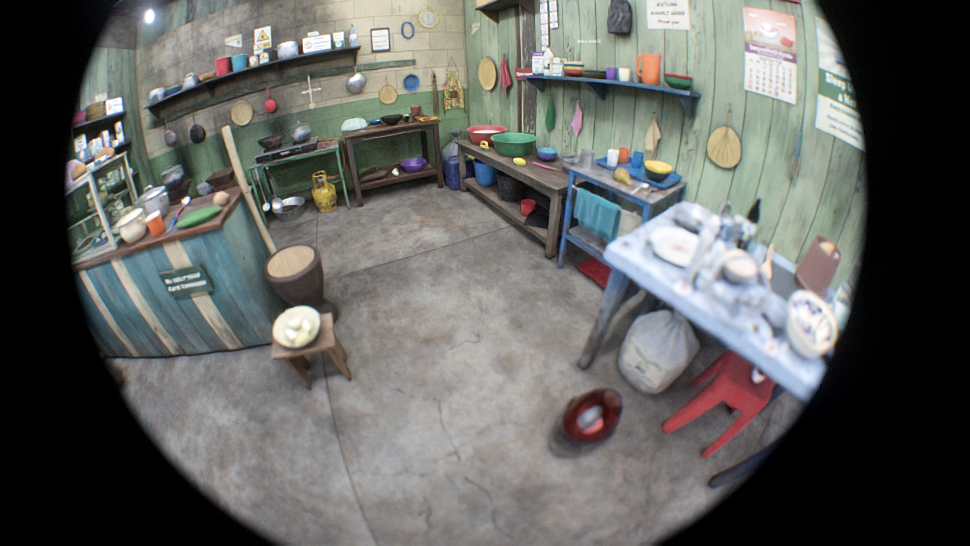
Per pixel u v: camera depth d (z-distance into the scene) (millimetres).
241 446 589
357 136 2657
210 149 2318
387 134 2794
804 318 308
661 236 843
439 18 3053
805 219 625
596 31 1638
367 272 1910
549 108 2284
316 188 2753
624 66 1536
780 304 415
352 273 1896
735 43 806
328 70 2711
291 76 2550
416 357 1261
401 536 406
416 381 1126
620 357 1077
